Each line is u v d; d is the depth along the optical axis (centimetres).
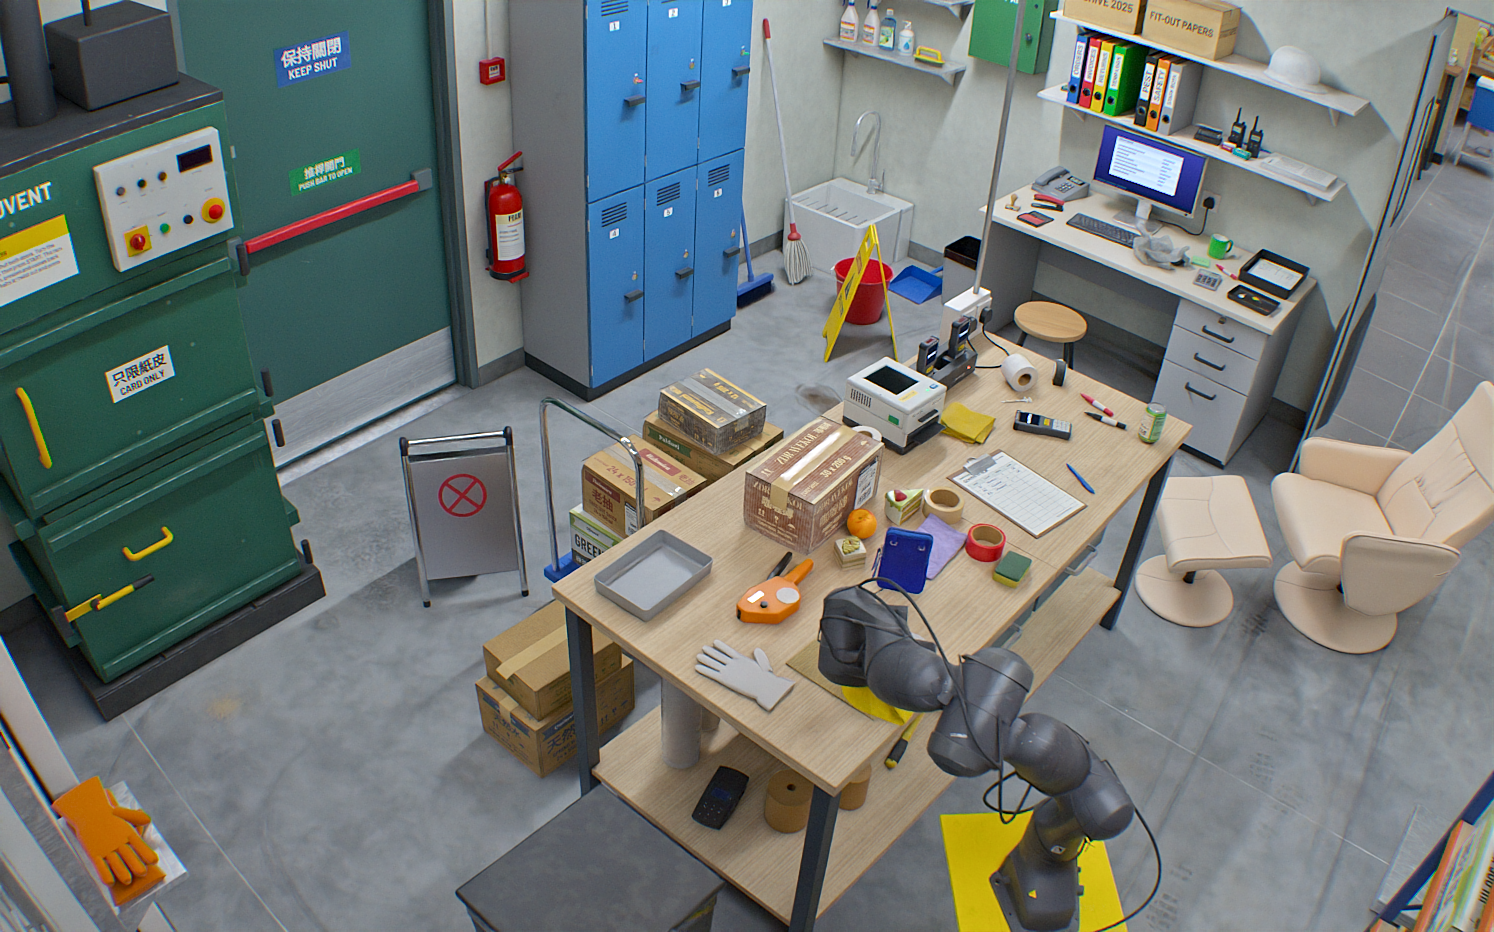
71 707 318.4
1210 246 454.5
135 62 256.5
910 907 284.7
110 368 274.1
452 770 315.0
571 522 358.4
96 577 296.2
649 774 296.6
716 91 441.1
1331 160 419.9
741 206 487.9
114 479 289.3
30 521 274.8
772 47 523.7
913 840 302.9
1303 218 440.4
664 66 412.4
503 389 478.7
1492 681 352.6
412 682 341.8
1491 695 346.8
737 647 245.3
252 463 326.5
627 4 383.4
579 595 256.2
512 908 207.1
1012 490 294.7
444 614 367.3
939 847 301.0
